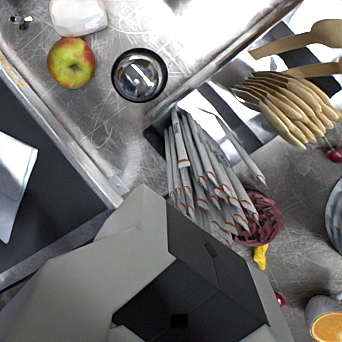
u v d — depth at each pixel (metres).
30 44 0.478
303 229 0.391
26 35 0.478
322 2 0.346
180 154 0.246
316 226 0.385
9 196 0.460
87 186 0.435
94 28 0.396
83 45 0.401
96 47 0.446
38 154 0.452
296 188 0.387
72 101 0.471
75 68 0.407
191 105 0.414
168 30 0.410
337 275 0.384
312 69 0.308
